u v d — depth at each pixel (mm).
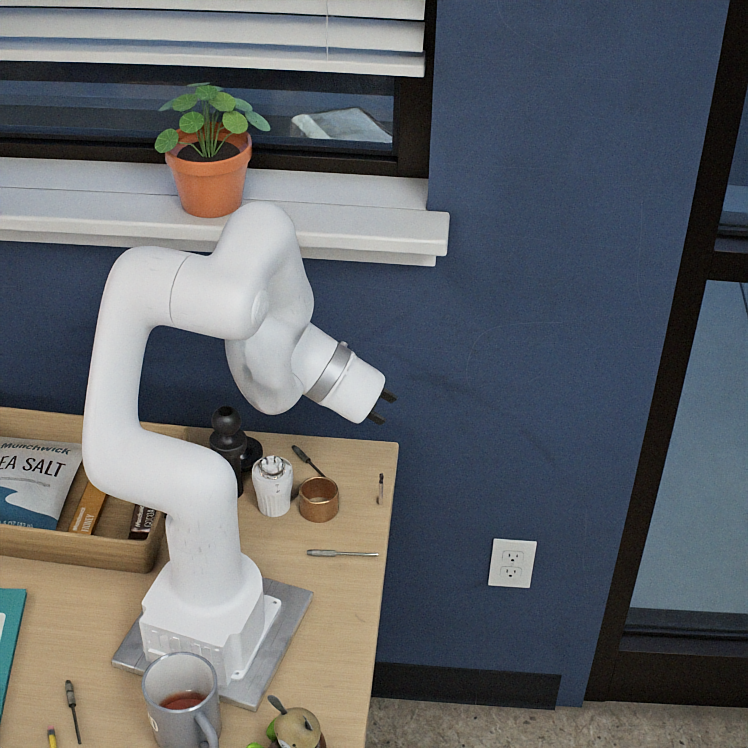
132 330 1271
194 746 1308
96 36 1491
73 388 1844
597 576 2019
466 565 2026
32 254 1688
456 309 1692
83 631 1455
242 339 1255
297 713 1275
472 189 1568
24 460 1615
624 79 1450
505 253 1626
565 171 1539
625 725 2228
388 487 1663
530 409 1797
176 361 1792
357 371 1494
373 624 1480
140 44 1520
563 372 1748
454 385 1779
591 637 2123
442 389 1786
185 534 1296
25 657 1420
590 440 1826
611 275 1634
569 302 1669
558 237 1603
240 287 1224
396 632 2154
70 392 1849
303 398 1818
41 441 1675
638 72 1443
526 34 1424
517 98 1480
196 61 1502
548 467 1868
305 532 1595
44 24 1501
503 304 1680
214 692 1283
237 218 1276
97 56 1506
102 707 1370
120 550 1493
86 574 1526
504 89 1473
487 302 1680
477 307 1687
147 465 1272
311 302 1402
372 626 1478
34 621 1463
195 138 1577
